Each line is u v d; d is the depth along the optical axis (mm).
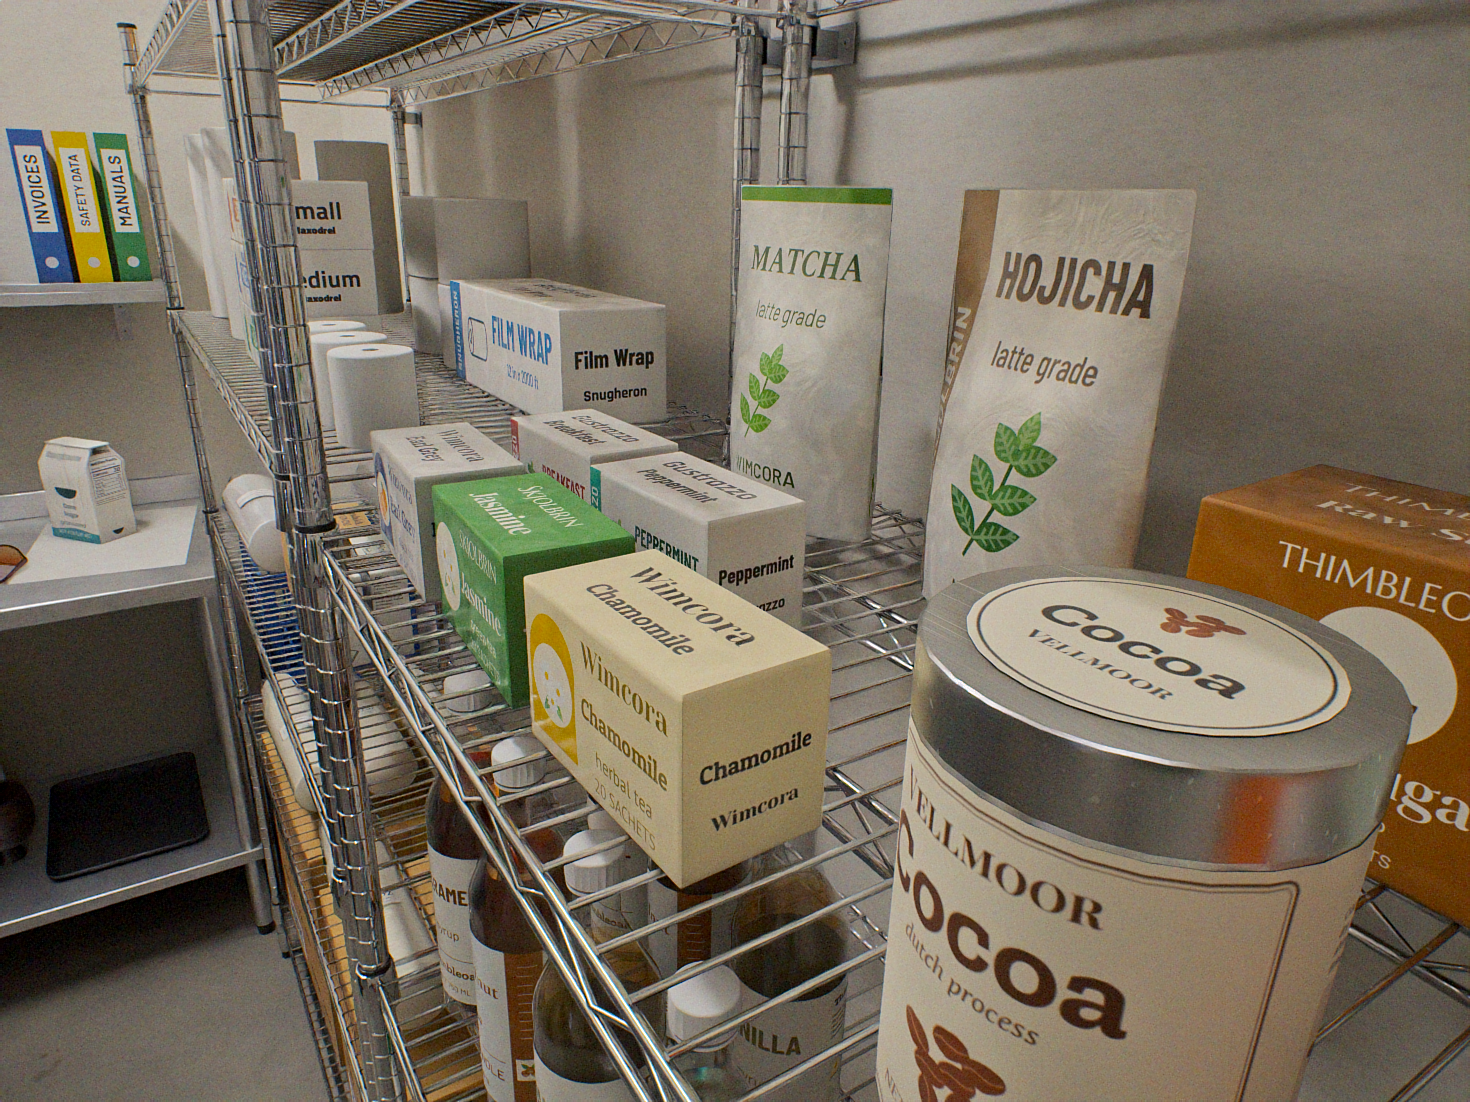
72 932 2218
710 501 516
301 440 660
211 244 1549
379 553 650
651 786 345
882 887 348
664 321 921
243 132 595
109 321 2182
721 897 340
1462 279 459
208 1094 1834
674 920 330
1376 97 476
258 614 2287
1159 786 174
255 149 595
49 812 2213
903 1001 238
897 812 903
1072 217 490
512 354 977
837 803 395
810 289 674
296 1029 1979
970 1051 215
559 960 351
